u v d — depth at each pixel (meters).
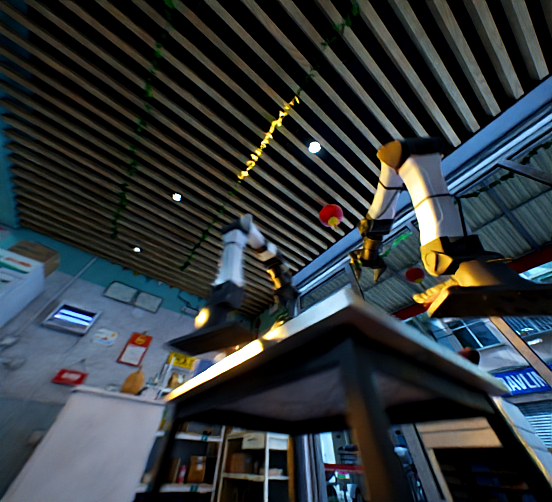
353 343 0.251
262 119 2.044
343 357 0.248
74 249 2.882
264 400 0.588
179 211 2.409
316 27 1.609
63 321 2.349
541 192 2.103
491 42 1.372
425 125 2.027
